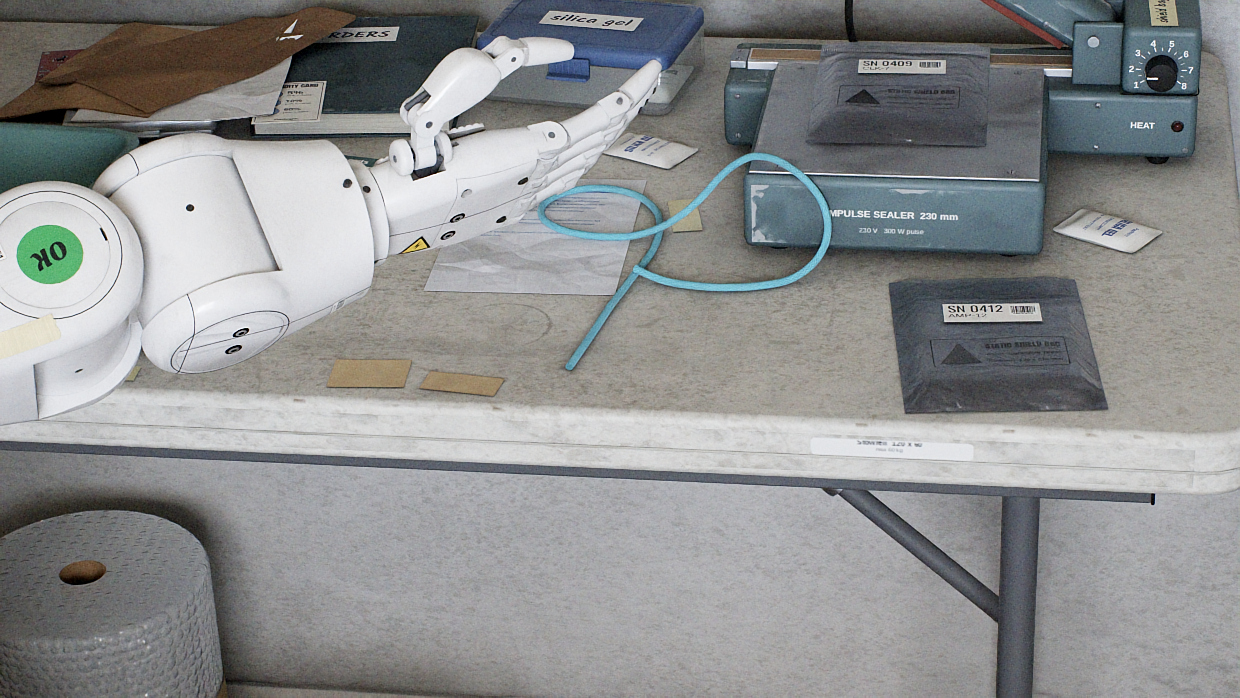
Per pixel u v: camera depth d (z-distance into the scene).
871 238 1.813
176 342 1.284
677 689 2.528
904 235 1.808
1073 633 2.436
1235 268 1.793
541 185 1.412
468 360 1.720
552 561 2.482
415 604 2.527
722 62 2.135
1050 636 2.441
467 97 1.330
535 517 2.463
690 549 2.454
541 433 1.669
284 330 1.322
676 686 2.526
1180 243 1.828
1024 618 1.873
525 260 1.840
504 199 1.385
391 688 2.576
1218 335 1.713
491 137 1.358
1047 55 1.964
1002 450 1.627
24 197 1.268
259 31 2.203
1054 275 1.794
